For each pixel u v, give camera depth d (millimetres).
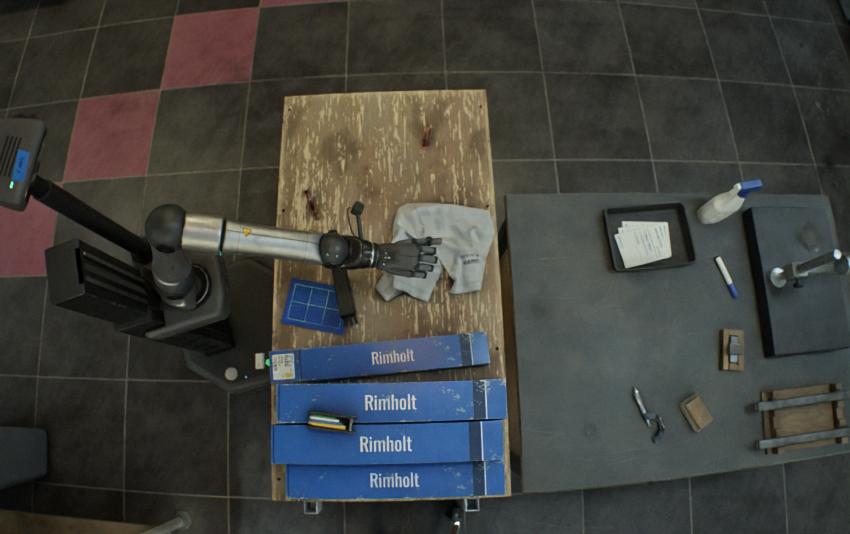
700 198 1534
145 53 2596
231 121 2483
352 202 1536
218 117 2490
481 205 1534
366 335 1441
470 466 1144
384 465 1144
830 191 2412
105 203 2380
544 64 2567
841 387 1349
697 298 1457
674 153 2450
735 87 2556
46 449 2075
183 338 1617
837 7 2730
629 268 1438
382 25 2622
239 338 1971
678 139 2470
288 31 2616
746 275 1474
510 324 1984
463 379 1412
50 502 2028
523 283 1467
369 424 1096
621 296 1459
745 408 1377
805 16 2701
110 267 1186
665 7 2680
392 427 1093
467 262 1461
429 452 1081
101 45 2617
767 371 1402
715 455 1345
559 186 2401
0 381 2159
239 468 2089
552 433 1366
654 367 1409
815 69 2603
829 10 2723
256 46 2594
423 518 2046
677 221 1512
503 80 2540
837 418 1335
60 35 2644
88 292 1060
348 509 2053
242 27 2627
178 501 2048
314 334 1441
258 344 1966
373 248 1157
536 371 1407
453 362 1349
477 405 1105
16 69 2591
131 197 2387
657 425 1369
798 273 1295
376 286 1465
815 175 2434
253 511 2045
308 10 2651
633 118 2495
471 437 1088
